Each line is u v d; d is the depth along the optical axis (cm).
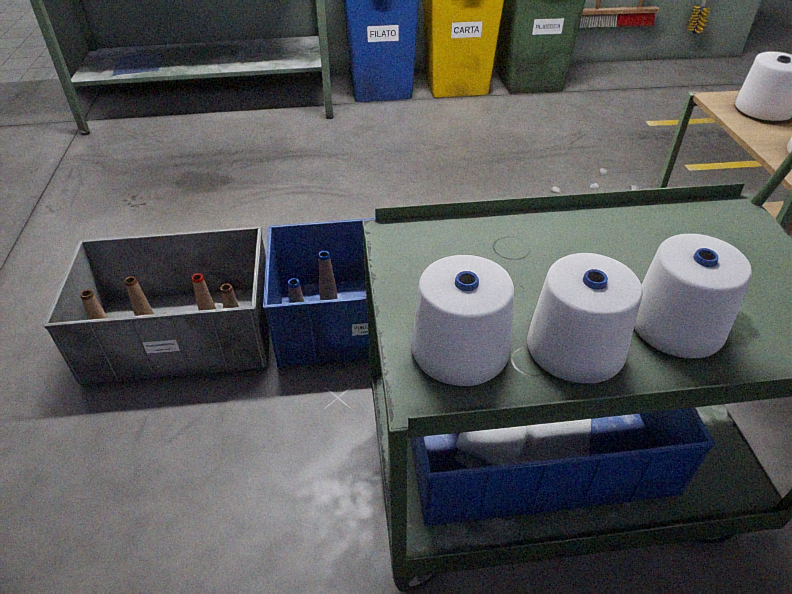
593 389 99.2
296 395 189.0
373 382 164.5
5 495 163.9
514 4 313.5
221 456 173.0
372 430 179.4
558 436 149.8
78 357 182.8
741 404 185.3
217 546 153.7
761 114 178.6
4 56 394.3
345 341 191.7
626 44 373.1
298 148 300.9
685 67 373.6
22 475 168.4
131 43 338.7
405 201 266.4
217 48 332.5
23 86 358.9
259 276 194.2
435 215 134.9
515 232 130.4
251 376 194.6
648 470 128.3
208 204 265.6
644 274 120.2
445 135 309.8
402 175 282.0
